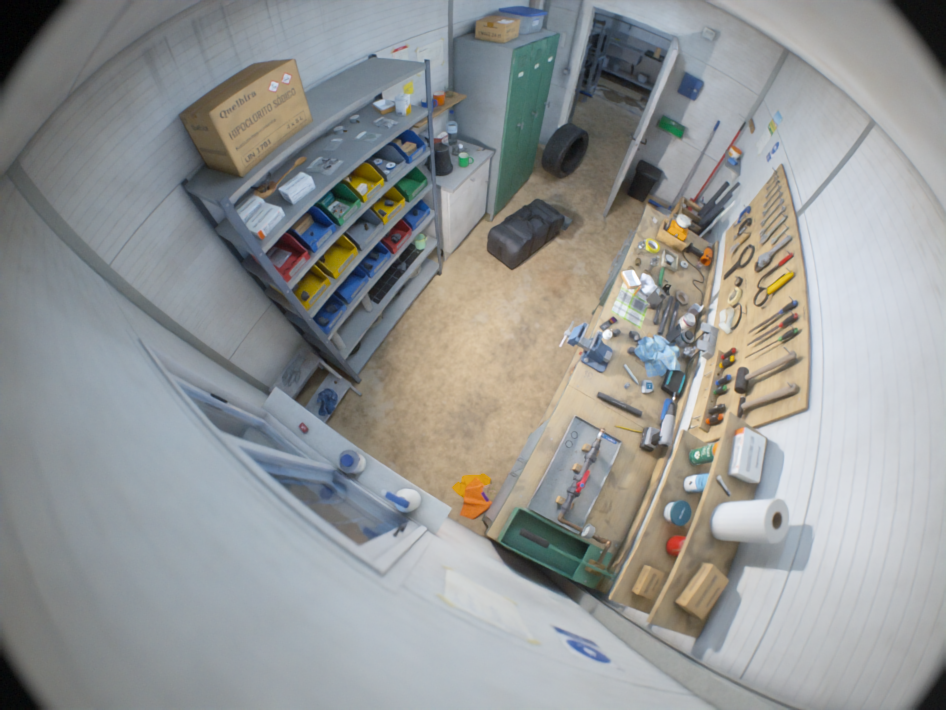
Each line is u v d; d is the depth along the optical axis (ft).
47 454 0.383
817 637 1.009
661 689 1.449
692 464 3.709
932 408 0.823
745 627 1.758
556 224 9.963
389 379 8.733
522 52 5.553
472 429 8.381
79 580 0.251
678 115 8.449
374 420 8.335
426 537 3.602
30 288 0.644
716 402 4.371
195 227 3.578
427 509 4.202
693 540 2.547
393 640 1.036
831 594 1.143
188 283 3.937
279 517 1.527
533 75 6.704
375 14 3.584
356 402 8.471
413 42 4.777
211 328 4.802
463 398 8.649
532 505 5.024
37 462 0.323
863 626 0.678
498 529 4.885
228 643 0.496
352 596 1.221
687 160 9.737
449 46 5.633
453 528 5.994
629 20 13.173
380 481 4.295
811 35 0.356
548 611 2.902
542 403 8.695
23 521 0.176
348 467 3.997
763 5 0.446
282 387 6.961
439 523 4.145
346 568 1.484
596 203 11.507
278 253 4.816
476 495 7.705
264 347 6.398
